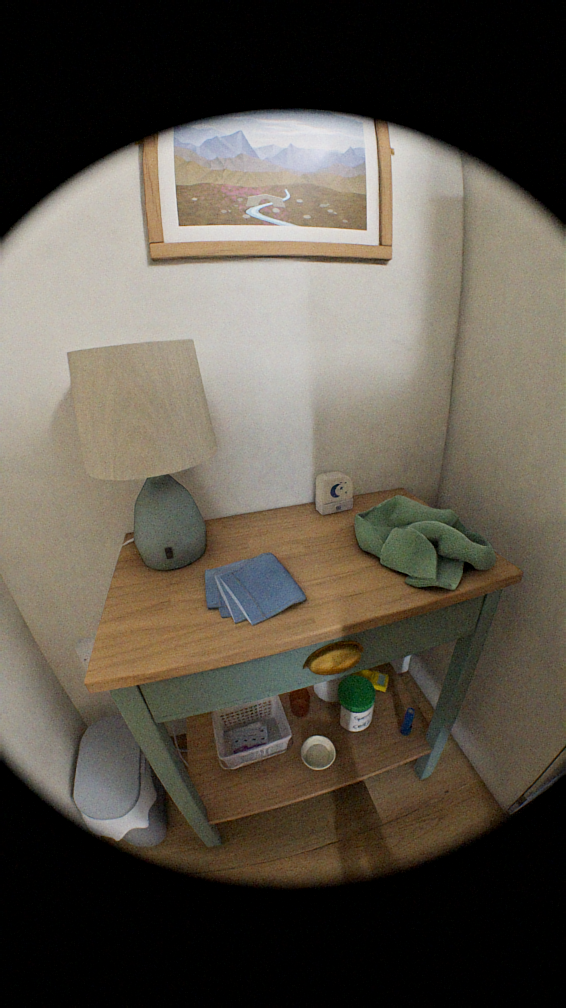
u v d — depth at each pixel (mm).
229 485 767
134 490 713
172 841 757
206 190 522
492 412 708
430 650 1082
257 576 562
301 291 643
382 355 740
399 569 559
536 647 667
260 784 762
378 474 865
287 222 578
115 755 724
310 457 793
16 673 673
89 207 487
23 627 747
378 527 635
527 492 652
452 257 687
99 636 466
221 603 516
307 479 815
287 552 643
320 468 812
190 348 489
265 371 688
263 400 710
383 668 1057
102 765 699
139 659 430
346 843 753
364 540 621
